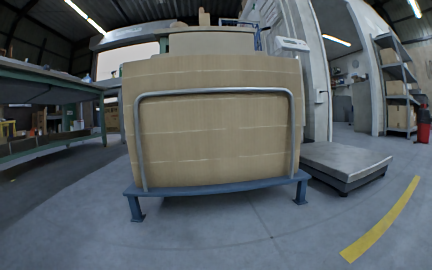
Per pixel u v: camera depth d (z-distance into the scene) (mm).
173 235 342
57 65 3380
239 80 394
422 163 295
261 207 456
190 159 416
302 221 352
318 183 559
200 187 419
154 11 3871
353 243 204
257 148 431
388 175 428
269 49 1759
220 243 313
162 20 4303
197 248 298
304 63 1242
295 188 553
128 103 373
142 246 289
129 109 376
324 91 1091
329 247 229
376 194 346
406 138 942
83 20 2966
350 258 166
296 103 421
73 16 2485
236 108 406
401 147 720
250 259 255
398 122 1080
